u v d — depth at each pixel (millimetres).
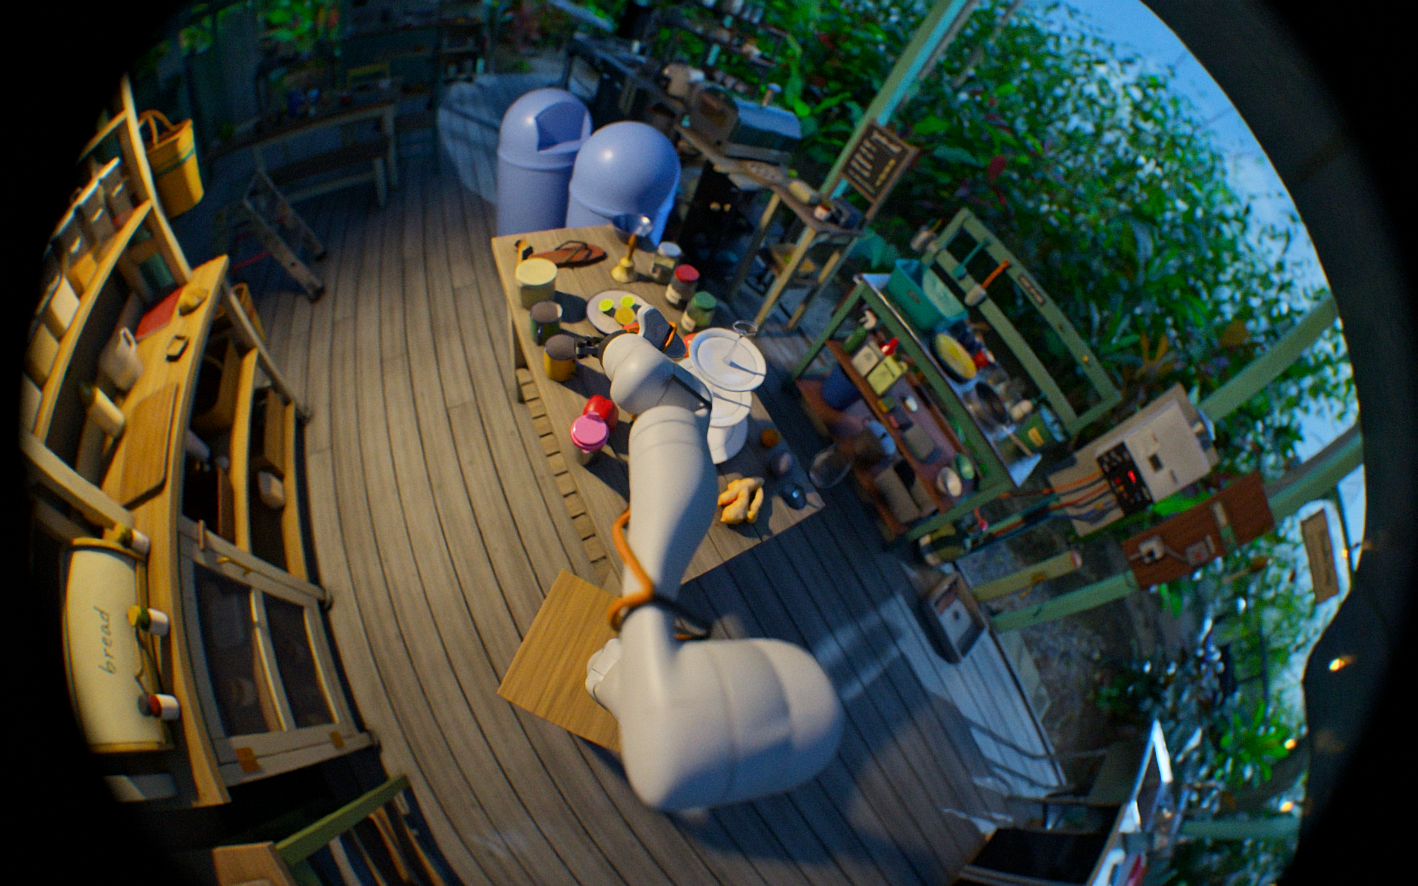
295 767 420
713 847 1088
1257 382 682
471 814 876
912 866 1189
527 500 1544
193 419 553
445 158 2455
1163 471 1038
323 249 1579
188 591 330
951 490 1764
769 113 1901
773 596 1721
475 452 1548
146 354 346
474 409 1634
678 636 280
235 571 530
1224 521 867
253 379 808
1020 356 1547
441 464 1464
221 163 1467
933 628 1892
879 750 1490
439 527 1349
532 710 670
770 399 2288
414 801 811
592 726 697
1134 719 2078
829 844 1194
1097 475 1390
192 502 543
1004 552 2685
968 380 1538
